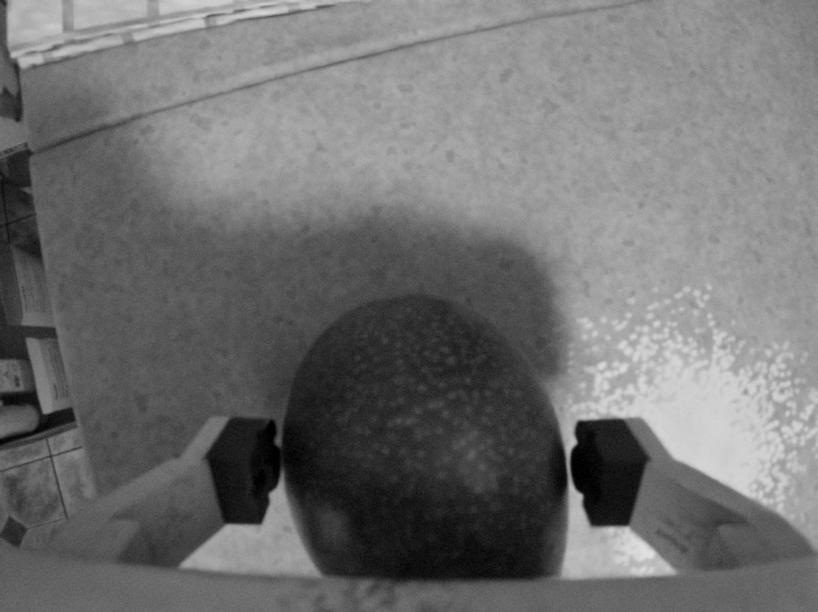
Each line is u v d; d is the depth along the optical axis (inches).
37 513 36.75
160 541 3.05
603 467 3.26
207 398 5.57
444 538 2.95
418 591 1.98
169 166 5.96
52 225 5.74
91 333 5.58
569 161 6.35
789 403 6.03
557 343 5.96
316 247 5.93
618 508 3.39
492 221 6.14
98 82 6.07
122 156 5.94
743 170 6.55
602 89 6.57
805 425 6.04
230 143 6.06
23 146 26.13
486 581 2.05
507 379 3.45
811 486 5.91
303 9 6.35
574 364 5.93
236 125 6.11
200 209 5.90
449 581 2.06
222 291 5.77
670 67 6.73
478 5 6.64
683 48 6.81
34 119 5.93
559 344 5.96
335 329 4.04
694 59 6.79
